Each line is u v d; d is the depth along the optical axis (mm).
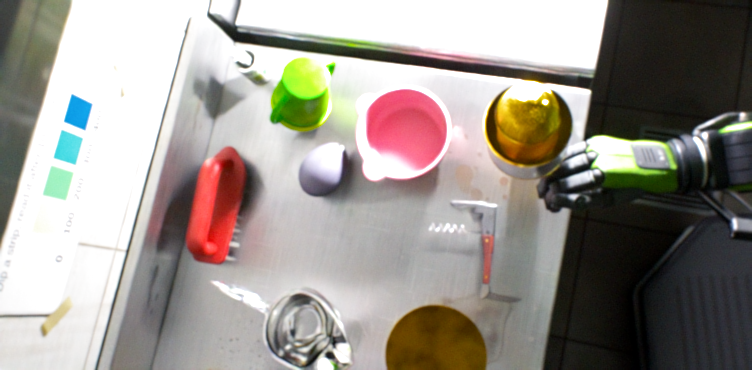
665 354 1371
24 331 715
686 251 1398
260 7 982
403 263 886
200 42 911
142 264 870
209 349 922
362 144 881
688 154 736
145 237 866
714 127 1669
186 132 917
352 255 903
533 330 836
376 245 898
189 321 935
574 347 1646
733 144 736
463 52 904
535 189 867
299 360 839
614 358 1622
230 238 912
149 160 883
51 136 698
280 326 872
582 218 1697
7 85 325
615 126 1720
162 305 937
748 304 1354
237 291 856
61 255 745
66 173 730
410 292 877
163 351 935
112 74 775
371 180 858
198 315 934
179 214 937
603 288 1656
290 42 1002
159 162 878
